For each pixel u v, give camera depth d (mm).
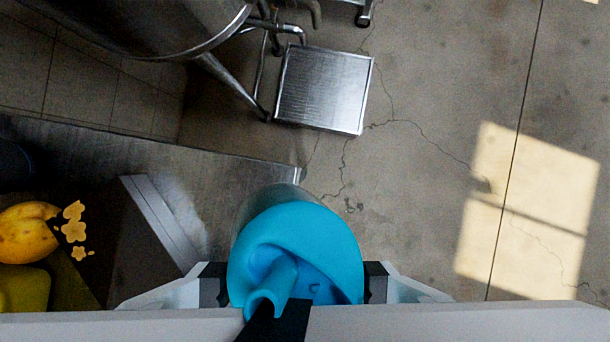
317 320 60
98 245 306
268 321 54
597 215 1234
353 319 61
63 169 357
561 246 1234
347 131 1087
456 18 1222
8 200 357
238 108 1216
